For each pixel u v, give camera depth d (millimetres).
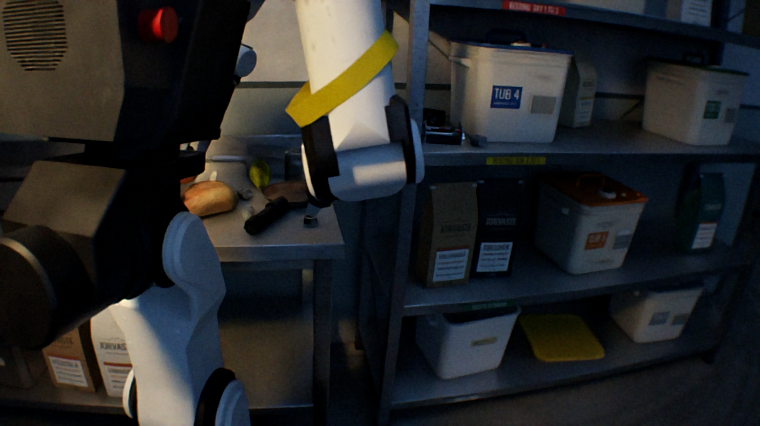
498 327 1406
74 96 386
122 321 626
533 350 1561
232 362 1332
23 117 410
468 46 1175
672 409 1353
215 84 520
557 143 1215
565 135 1312
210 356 701
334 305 1749
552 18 1445
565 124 1443
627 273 1369
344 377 1623
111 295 442
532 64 1118
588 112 1438
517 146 1167
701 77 1194
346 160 504
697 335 1566
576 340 1601
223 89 546
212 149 1475
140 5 374
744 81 1215
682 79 1253
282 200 1098
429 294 1288
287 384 1255
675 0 1159
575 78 1385
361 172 507
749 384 1395
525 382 1418
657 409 1366
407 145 475
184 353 617
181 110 462
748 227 2816
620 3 1096
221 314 1562
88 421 1332
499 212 1296
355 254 1683
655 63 1367
